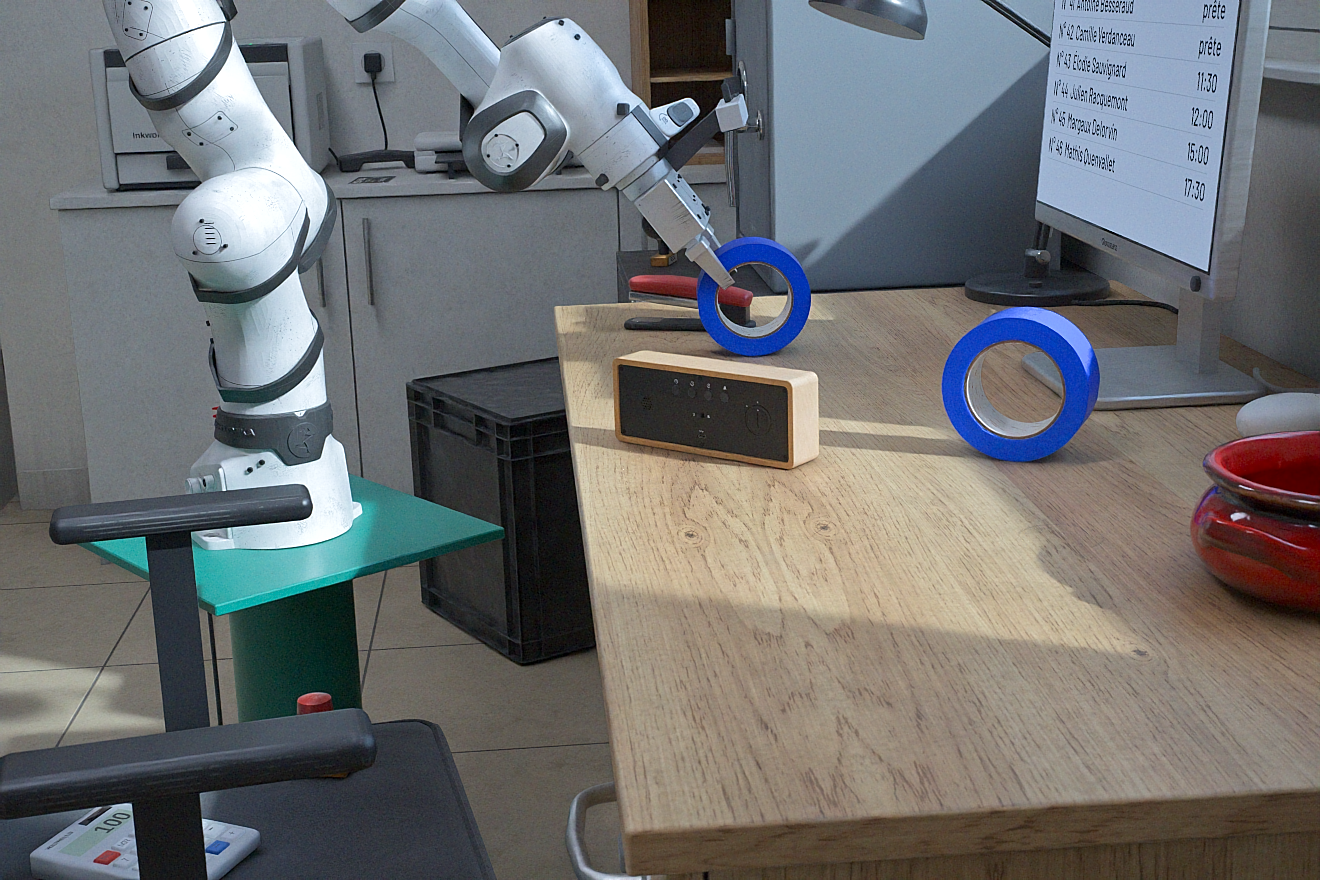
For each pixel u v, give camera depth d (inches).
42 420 157.55
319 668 76.07
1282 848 35.20
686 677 40.76
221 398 74.39
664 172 72.35
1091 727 37.43
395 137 153.95
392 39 151.95
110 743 44.17
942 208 91.97
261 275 70.40
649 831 33.67
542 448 116.85
